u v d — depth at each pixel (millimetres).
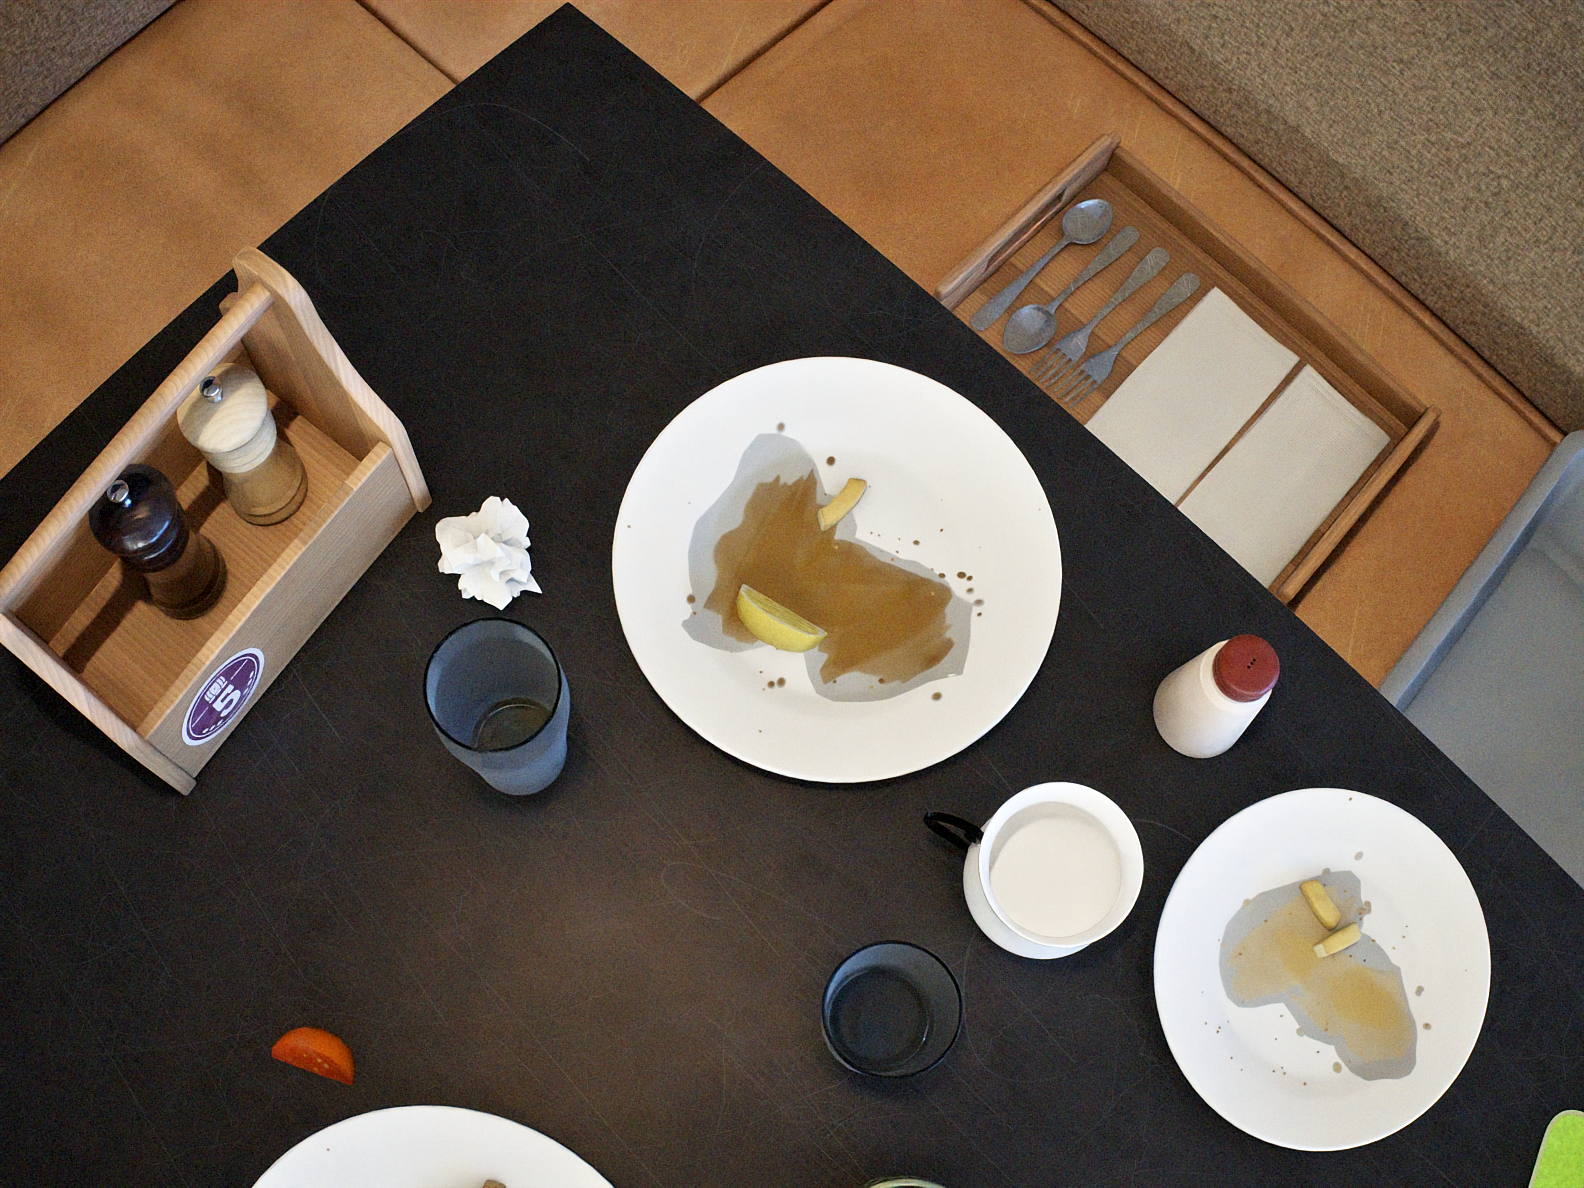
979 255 1400
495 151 1138
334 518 937
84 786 970
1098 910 972
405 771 991
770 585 1038
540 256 1113
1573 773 1361
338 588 1005
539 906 971
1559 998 994
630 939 969
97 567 987
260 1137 910
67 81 1456
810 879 989
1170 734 1021
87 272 1421
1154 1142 950
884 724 1005
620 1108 935
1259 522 1402
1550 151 1209
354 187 1122
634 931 971
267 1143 909
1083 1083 959
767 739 992
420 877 971
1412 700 1372
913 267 1479
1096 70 1568
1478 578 1266
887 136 1526
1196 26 1432
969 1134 945
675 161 1145
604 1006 955
